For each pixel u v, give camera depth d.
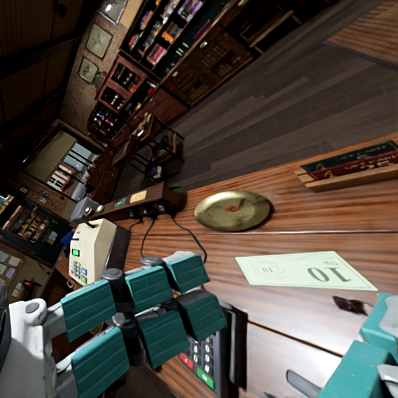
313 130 0.957
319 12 1.435
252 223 0.341
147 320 0.077
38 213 2.988
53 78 2.851
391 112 0.735
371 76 0.870
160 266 0.082
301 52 1.354
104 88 2.951
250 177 0.407
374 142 0.265
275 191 0.344
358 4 1.166
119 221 0.891
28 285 2.196
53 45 2.046
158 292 0.076
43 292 1.347
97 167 3.510
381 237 0.213
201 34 1.950
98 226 0.696
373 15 1.033
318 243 0.255
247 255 0.323
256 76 1.666
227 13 1.654
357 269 0.214
